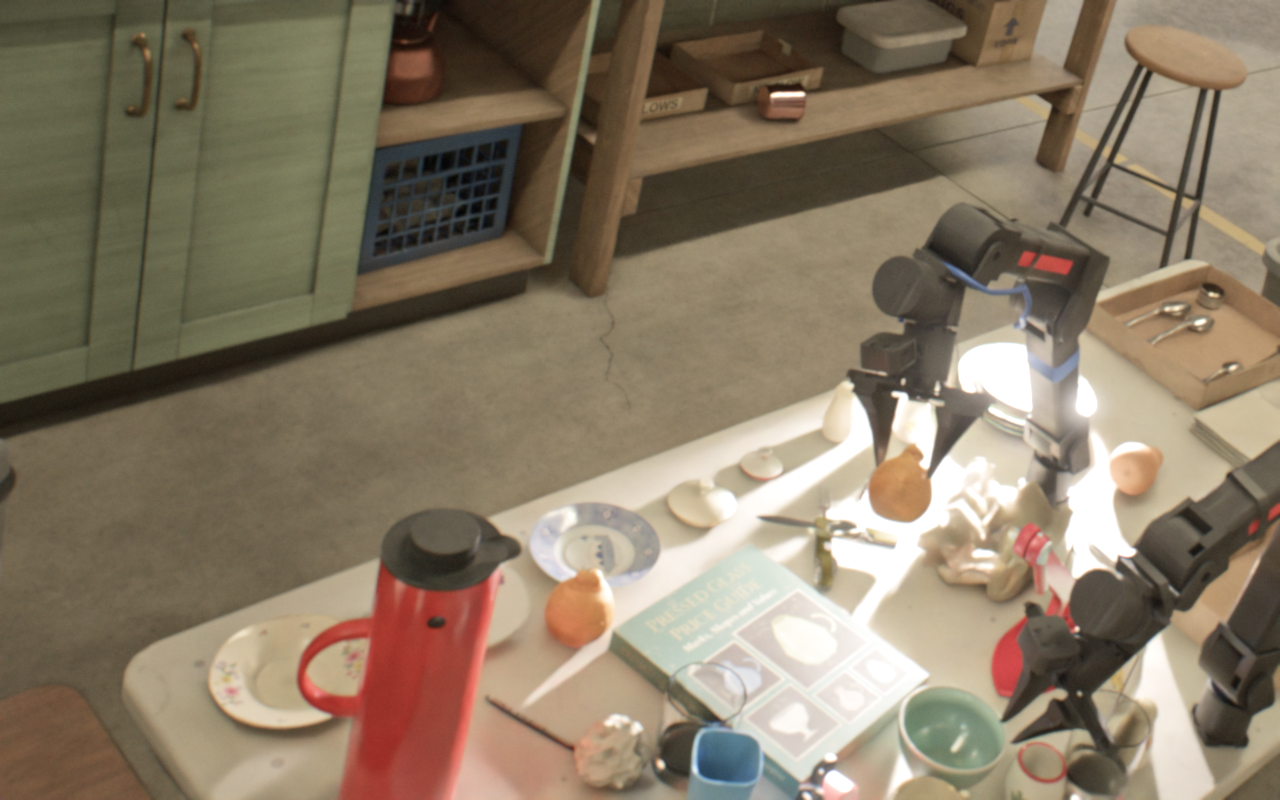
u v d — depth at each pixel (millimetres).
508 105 3405
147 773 2393
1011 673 1921
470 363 3390
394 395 3242
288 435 3068
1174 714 1942
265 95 2913
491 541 1493
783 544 2021
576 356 3504
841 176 4551
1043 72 4790
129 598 2654
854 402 2220
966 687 1890
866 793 1719
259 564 2778
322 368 3259
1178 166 5224
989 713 1776
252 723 1583
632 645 1778
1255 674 1857
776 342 3746
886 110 4269
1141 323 2730
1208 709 1910
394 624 1439
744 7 4558
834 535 2020
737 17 4556
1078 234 4620
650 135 3805
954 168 4783
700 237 4066
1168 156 5273
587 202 3670
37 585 2635
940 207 4543
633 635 1790
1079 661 1653
